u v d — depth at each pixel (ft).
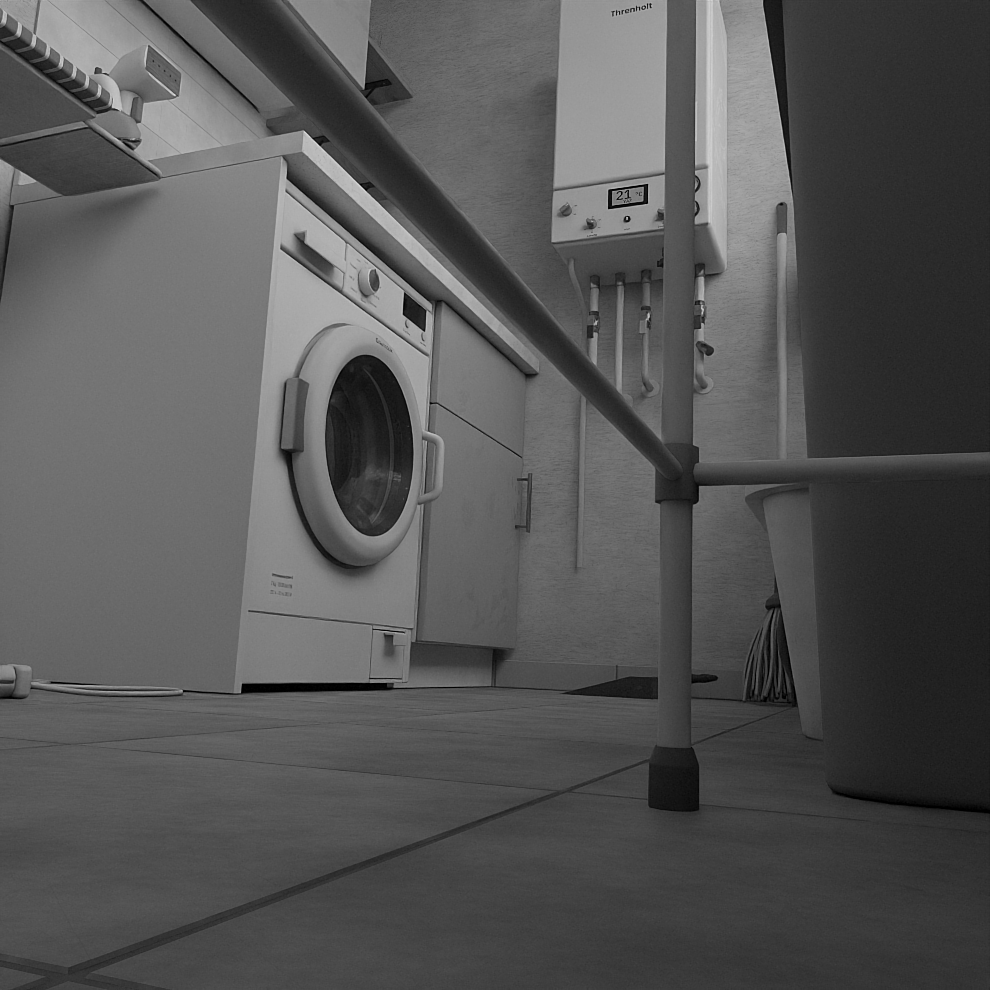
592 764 2.062
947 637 1.611
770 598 6.884
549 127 9.089
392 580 6.231
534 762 2.049
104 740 2.106
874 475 1.426
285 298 5.140
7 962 0.631
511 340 7.960
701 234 7.457
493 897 0.852
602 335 8.505
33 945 0.658
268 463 4.958
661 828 1.265
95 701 3.536
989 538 1.609
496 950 0.696
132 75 5.900
